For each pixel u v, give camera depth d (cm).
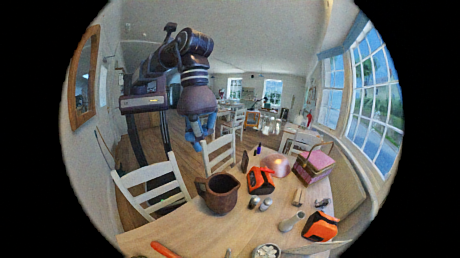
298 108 477.5
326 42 77.4
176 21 106.6
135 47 143.1
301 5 42.8
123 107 34.7
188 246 11.6
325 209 19.8
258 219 25.8
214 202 24.4
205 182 27.6
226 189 35.9
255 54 295.4
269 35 160.8
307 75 344.3
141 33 98.0
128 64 238.8
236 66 488.5
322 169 35.1
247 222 24.7
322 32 69.4
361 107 47.3
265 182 39.4
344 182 41.1
